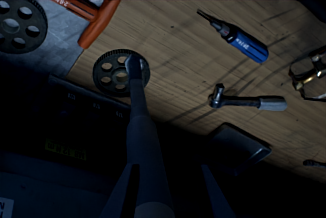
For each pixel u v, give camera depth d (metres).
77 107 0.663
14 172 0.657
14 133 0.681
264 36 0.666
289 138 0.939
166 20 0.602
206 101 0.773
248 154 0.958
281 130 0.905
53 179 0.704
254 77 0.743
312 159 1.045
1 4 0.529
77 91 0.672
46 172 0.705
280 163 1.029
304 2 0.582
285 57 0.716
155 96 0.733
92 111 0.678
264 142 0.932
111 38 0.609
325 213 1.200
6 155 0.671
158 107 0.760
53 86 0.653
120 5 0.566
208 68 0.701
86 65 0.643
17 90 0.658
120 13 0.577
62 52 0.613
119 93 0.694
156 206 0.108
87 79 0.667
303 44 0.698
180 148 0.887
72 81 0.665
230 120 0.838
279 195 1.186
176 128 0.824
